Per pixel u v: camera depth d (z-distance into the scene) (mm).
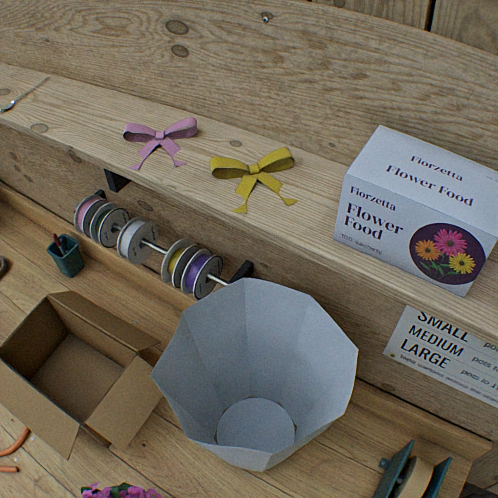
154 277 1145
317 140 580
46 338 1060
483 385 706
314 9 449
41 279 1275
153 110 688
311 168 576
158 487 876
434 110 451
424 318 688
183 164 589
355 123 527
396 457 837
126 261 1183
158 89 685
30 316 979
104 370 1070
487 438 844
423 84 437
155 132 628
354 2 433
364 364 888
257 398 1019
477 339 643
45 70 827
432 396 824
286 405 981
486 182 408
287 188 550
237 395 995
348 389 650
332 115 539
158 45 617
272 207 529
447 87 422
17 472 881
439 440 885
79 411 993
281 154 563
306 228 504
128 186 946
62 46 742
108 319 1008
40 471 888
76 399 1015
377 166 425
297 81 533
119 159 604
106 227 914
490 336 405
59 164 1075
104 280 1268
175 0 541
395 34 416
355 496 846
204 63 595
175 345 716
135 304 1209
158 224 982
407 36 410
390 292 454
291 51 506
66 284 1261
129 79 706
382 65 451
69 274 1263
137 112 687
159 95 693
